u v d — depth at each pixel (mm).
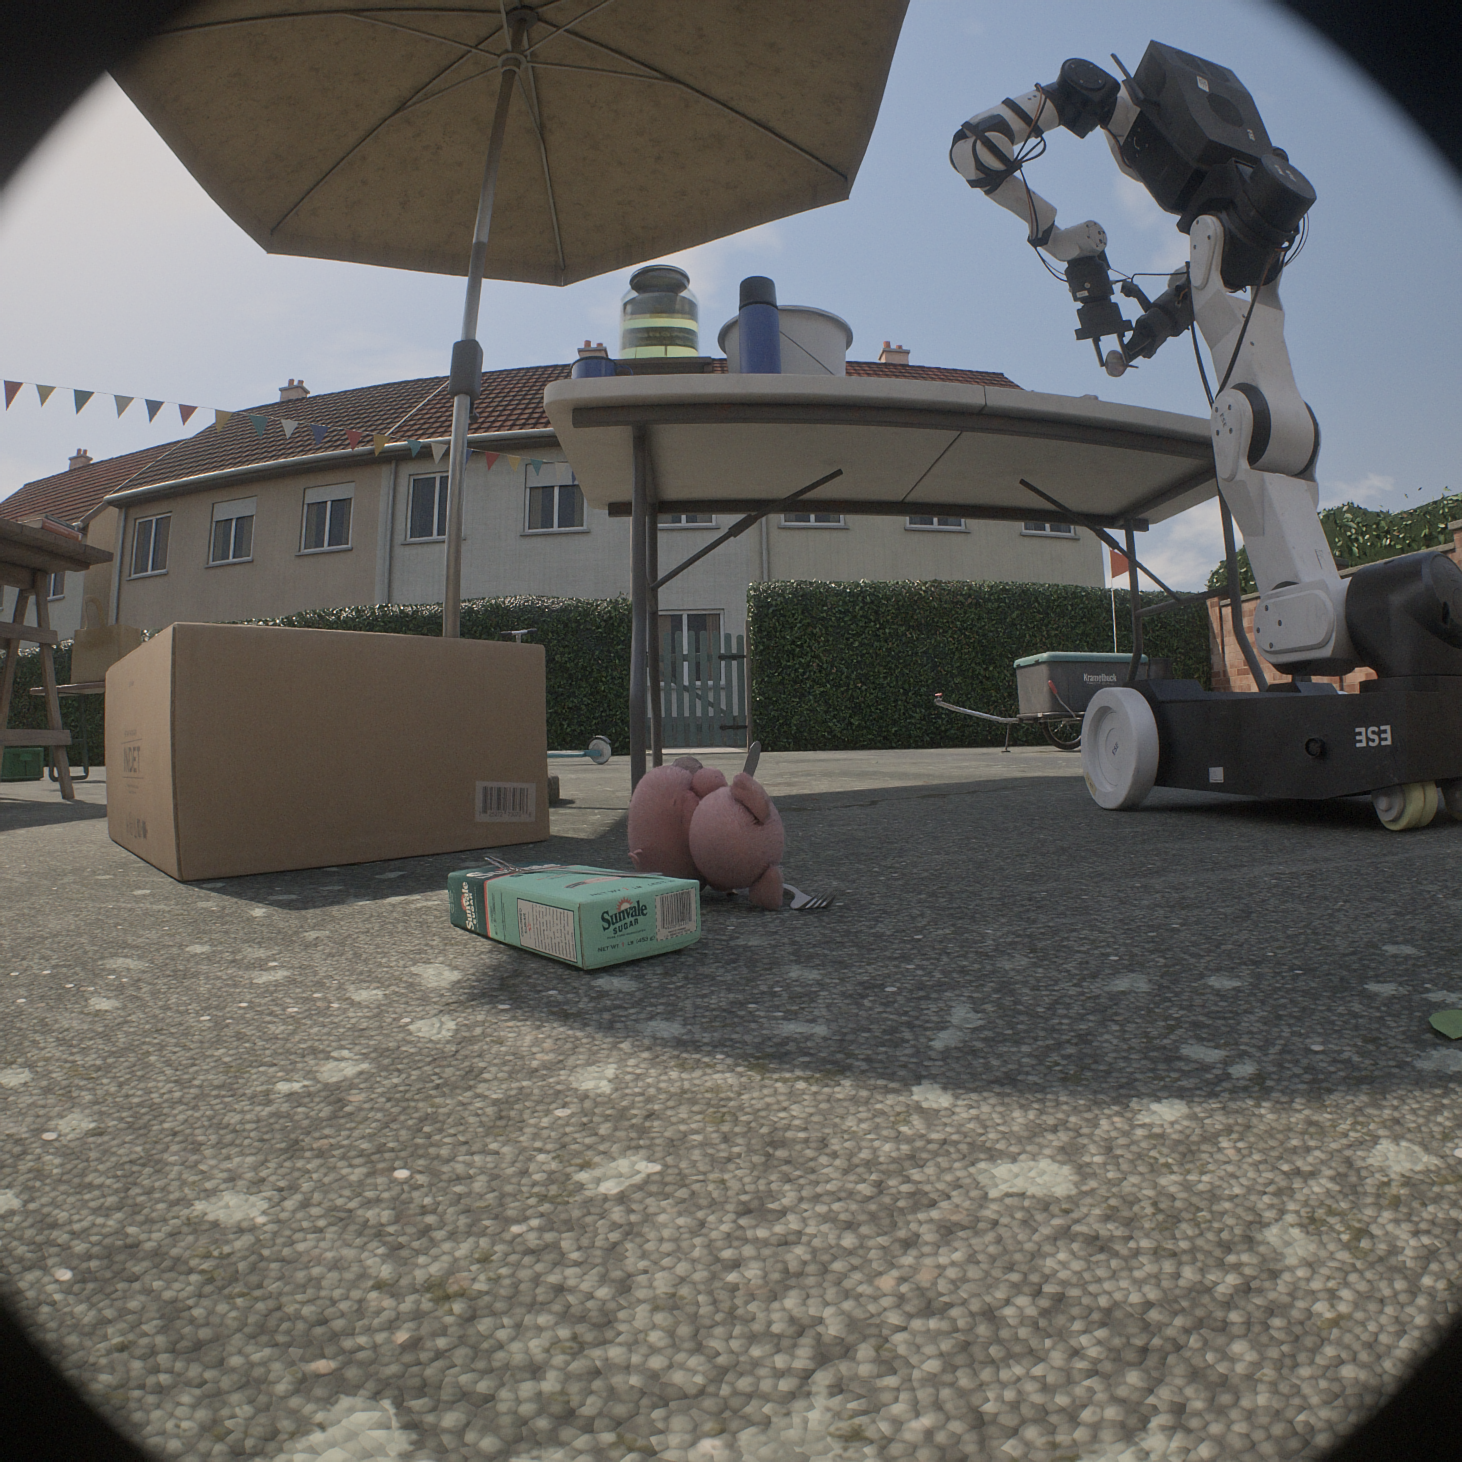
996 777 2345
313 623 7386
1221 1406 96
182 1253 144
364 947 488
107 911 520
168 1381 97
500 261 2848
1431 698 712
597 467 1630
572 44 1875
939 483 1768
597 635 7470
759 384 1279
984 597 7653
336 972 426
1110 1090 258
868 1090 283
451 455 1732
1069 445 1462
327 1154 217
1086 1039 311
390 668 881
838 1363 135
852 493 1864
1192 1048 283
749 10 1636
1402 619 769
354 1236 173
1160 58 934
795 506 1922
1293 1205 158
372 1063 298
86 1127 193
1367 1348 93
